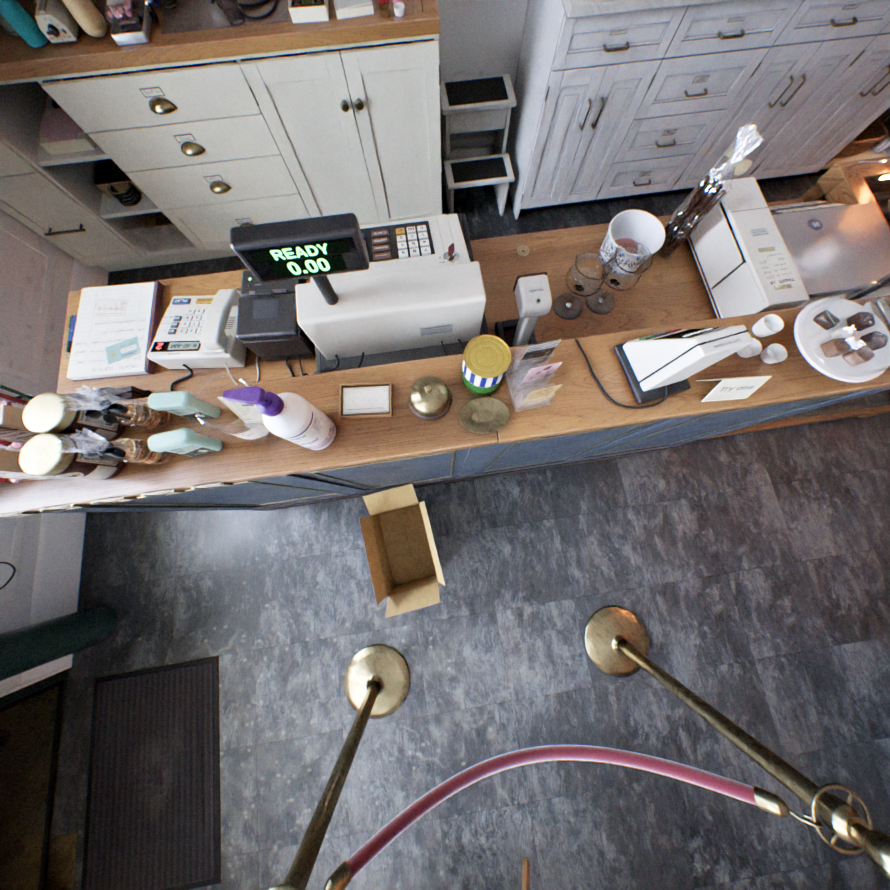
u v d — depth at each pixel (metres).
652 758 0.827
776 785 1.372
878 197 0.887
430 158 1.526
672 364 0.504
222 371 0.807
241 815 1.355
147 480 0.568
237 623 1.517
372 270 0.672
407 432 0.586
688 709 1.435
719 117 1.590
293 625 1.515
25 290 1.526
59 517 1.517
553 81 1.352
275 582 1.556
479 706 1.440
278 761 1.396
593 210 2.036
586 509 1.628
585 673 1.467
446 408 0.576
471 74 1.658
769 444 1.699
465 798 1.365
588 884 1.301
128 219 1.749
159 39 1.072
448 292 0.570
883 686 1.452
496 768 0.885
